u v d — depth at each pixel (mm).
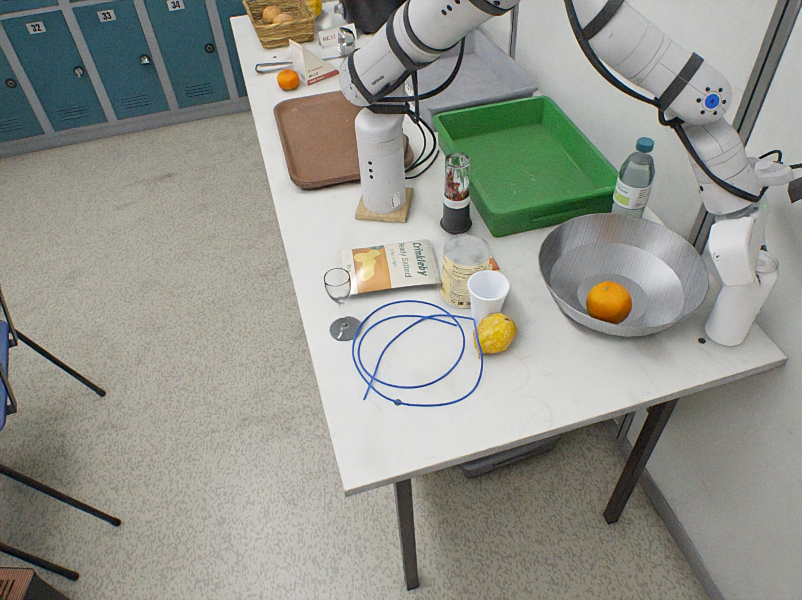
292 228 1288
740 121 1012
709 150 819
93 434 1842
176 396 1929
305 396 1911
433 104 1616
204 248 2420
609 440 1763
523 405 963
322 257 1221
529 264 1184
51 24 2602
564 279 1124
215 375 1981
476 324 1072
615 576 1500
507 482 1686
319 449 1780
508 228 1228
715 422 1280
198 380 1970
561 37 1517
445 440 925
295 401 1900
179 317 2166
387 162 1197
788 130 927
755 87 963
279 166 1450
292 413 1870
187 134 3027
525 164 1410
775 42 905
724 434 1259
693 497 1428
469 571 1524
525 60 1741
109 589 1523
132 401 1922
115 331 2131
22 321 2182
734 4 967
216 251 2405
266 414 1870
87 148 2979
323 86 1718
